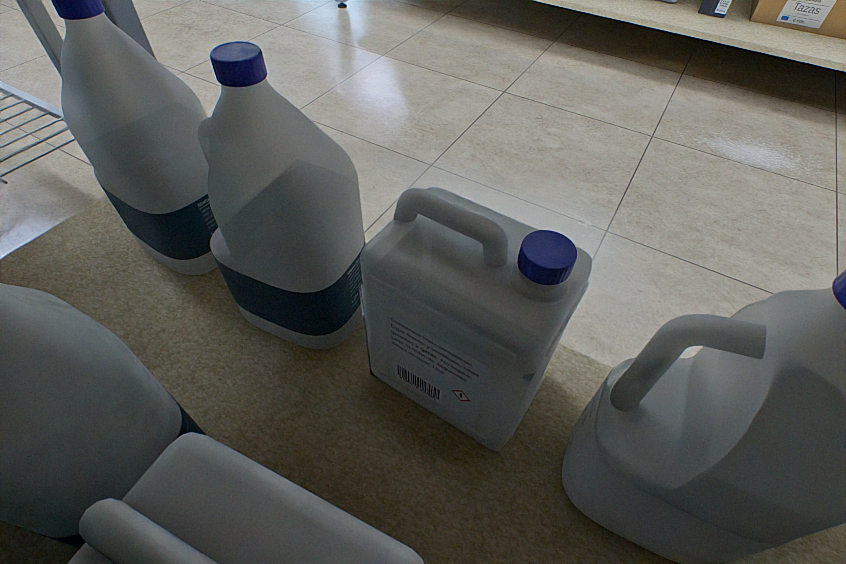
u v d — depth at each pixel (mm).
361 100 1339
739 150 1227
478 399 449
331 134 1220
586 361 605
